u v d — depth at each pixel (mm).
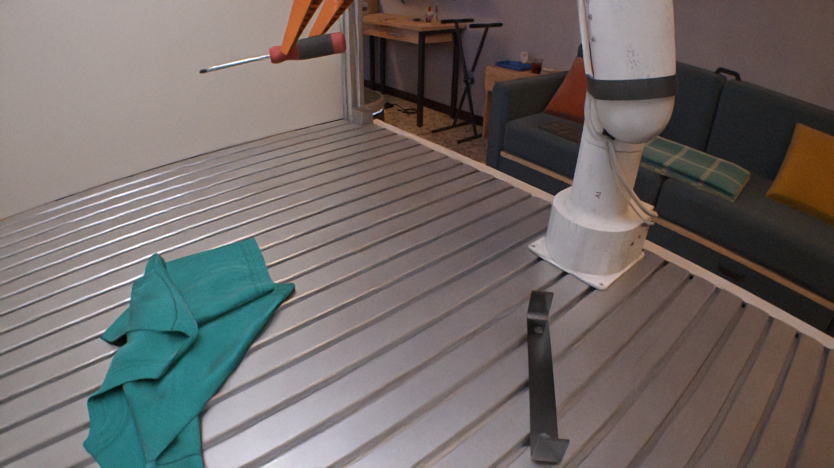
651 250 657
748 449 370
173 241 646
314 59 1012
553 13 2637
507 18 2910
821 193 1425
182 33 796
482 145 3097
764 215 1455
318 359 465
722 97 1851
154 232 666
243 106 951
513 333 504
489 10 2995
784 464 338
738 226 1483
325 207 741
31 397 384
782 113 1650
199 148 925
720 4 1873
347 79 1062
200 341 470
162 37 774
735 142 1870
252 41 898
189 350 452
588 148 541
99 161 791
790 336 485
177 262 597
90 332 474
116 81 751
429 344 488
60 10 627
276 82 977
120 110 780
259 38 905
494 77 2726
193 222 693
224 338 481
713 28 1950
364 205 749
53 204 743
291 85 1005
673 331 503
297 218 711
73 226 676
